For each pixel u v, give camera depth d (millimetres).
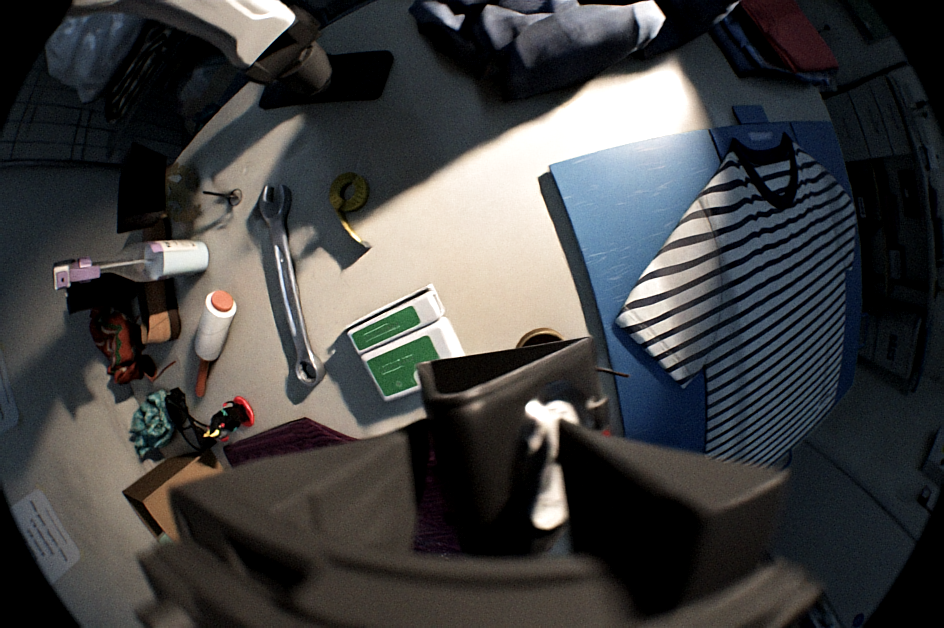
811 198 210
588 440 66
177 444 439
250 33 106
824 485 562
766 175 224
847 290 223
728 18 151
